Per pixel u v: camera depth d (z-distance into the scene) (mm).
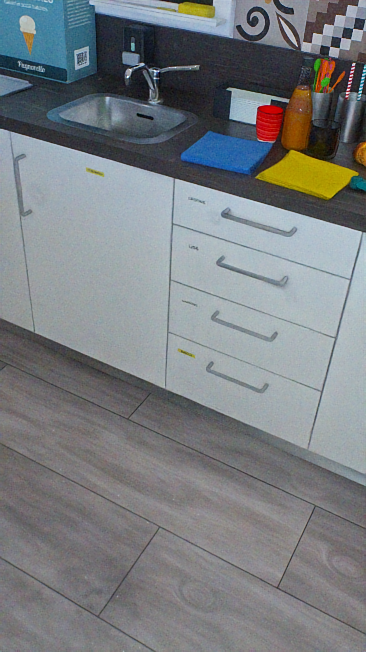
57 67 1980
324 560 1703
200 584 1627
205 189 1555
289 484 1904
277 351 1715
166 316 1857
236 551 1710
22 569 1632
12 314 2236
